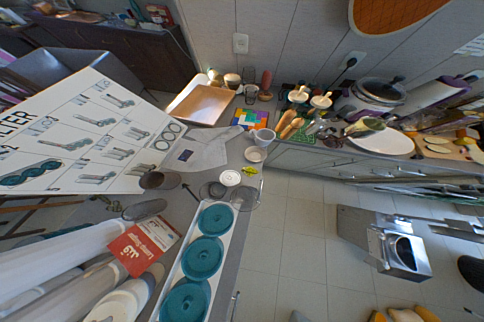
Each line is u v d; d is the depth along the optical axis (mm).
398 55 492
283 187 1290
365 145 540
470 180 583
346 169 864
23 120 210
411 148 523
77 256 227
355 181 1180
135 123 352
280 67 623
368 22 389
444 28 401
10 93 848
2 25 1163
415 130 599
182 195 400
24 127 211
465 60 471
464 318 899
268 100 645
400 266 708
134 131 351
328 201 1248
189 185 407
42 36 1613
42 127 226
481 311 923
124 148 333
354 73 589
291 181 1327
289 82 699
